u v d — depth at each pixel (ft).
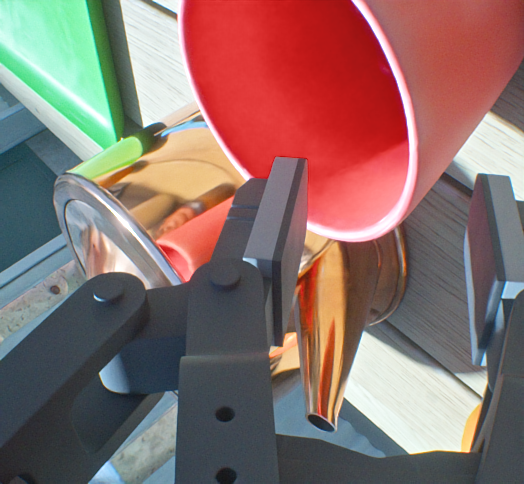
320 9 0.810
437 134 0.548
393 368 1.420
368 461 0.256
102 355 0.308
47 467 0.292
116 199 0.955
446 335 1.193
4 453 0.260
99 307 0.326
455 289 1.098
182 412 0.252
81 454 0.315
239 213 0.413
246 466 0.231
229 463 0.233
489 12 0.598
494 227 0.370
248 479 0.227
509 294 0.338
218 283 0.330
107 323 0.317
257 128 0.799
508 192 0.398
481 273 0.384
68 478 0.310
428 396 1.367
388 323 1.359
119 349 0.320
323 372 0.854
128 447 0.804
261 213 0.390
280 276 0.361
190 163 1.007
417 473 0.247
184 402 0.256
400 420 1.534
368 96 0.845
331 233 0.714
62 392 0.287
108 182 0.988
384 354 1.418
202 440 0.241
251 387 0.261
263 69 0.796
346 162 0.788
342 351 0.886
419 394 1.393
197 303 0.326
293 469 0.251
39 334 0.311
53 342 0.307
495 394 0.273
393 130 0.810
